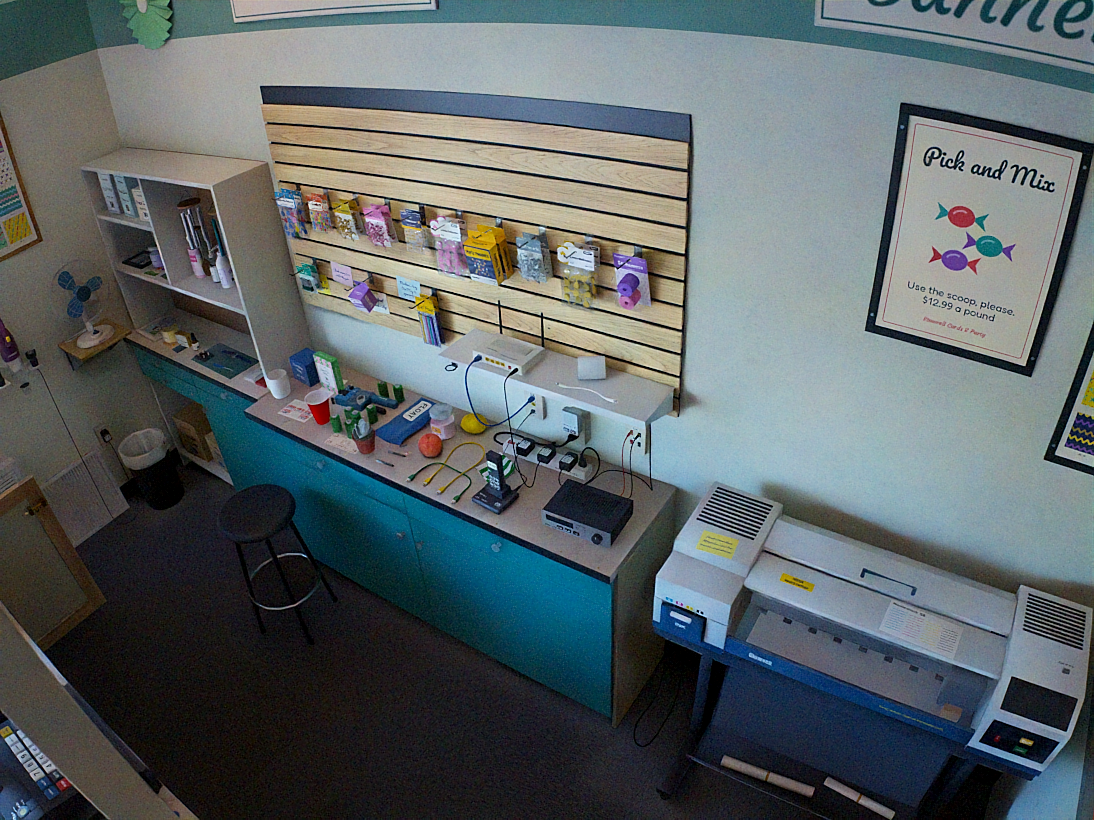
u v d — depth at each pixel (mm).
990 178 1391
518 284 2291
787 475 2125
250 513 2765
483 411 2750
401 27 2029
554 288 2219
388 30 2060
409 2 1952
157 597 3274
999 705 1500
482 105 2020
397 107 2192
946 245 1523
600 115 1839
